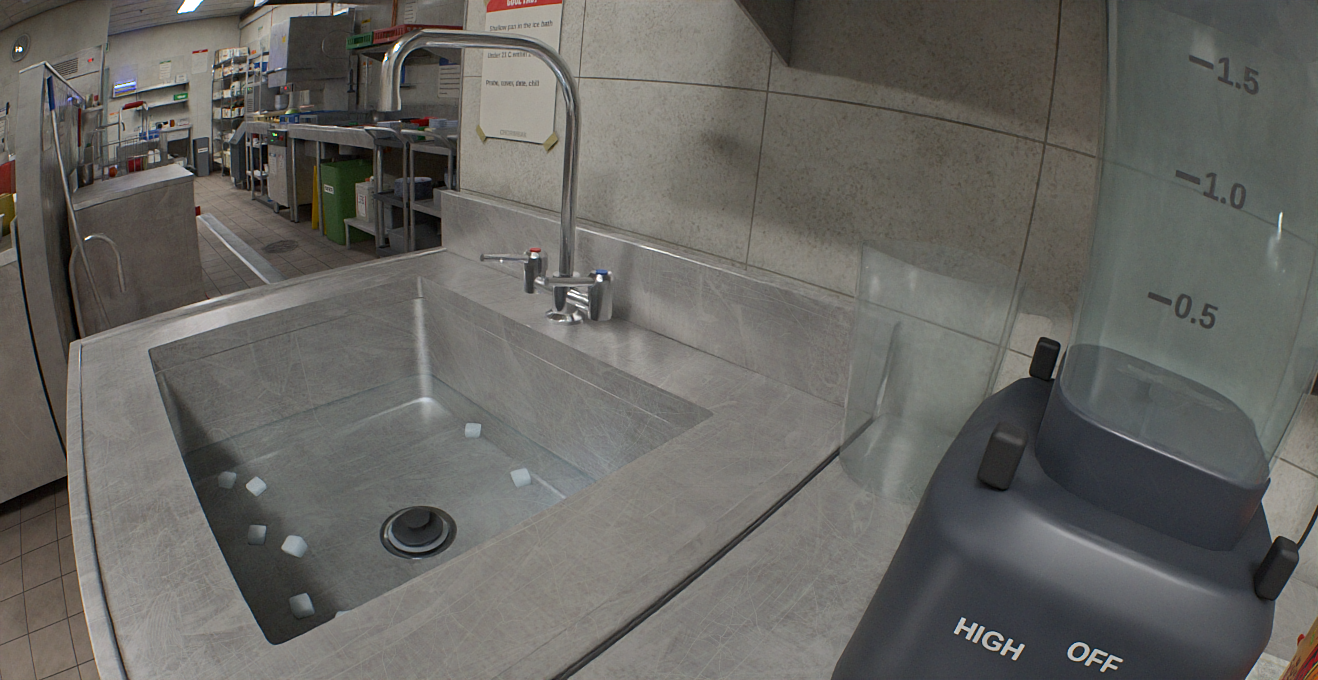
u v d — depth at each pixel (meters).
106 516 0.331
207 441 0.694
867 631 0.257
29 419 1.151
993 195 0.519
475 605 0.351
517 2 0.835
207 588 0.308
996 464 0.203
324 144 4.341
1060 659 0.176
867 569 0.404
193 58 7.112
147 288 1.844
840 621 0.358
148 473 0.393
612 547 0.416
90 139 2.724
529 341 0.770
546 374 0.765
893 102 0.555
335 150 4.438
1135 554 0.168
